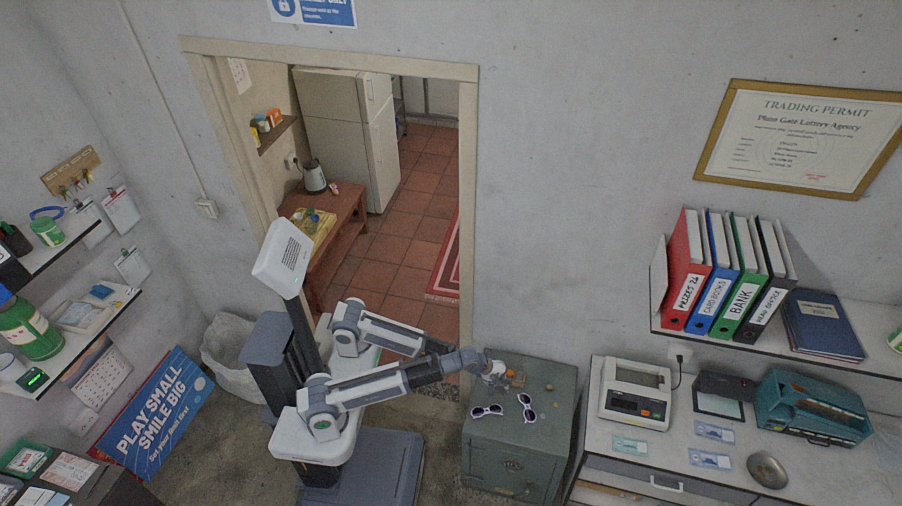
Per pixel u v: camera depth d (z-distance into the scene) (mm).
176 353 2843
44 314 2087
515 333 2385
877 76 1280
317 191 3729
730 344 1619
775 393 1945
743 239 1540
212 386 3073
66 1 1777
